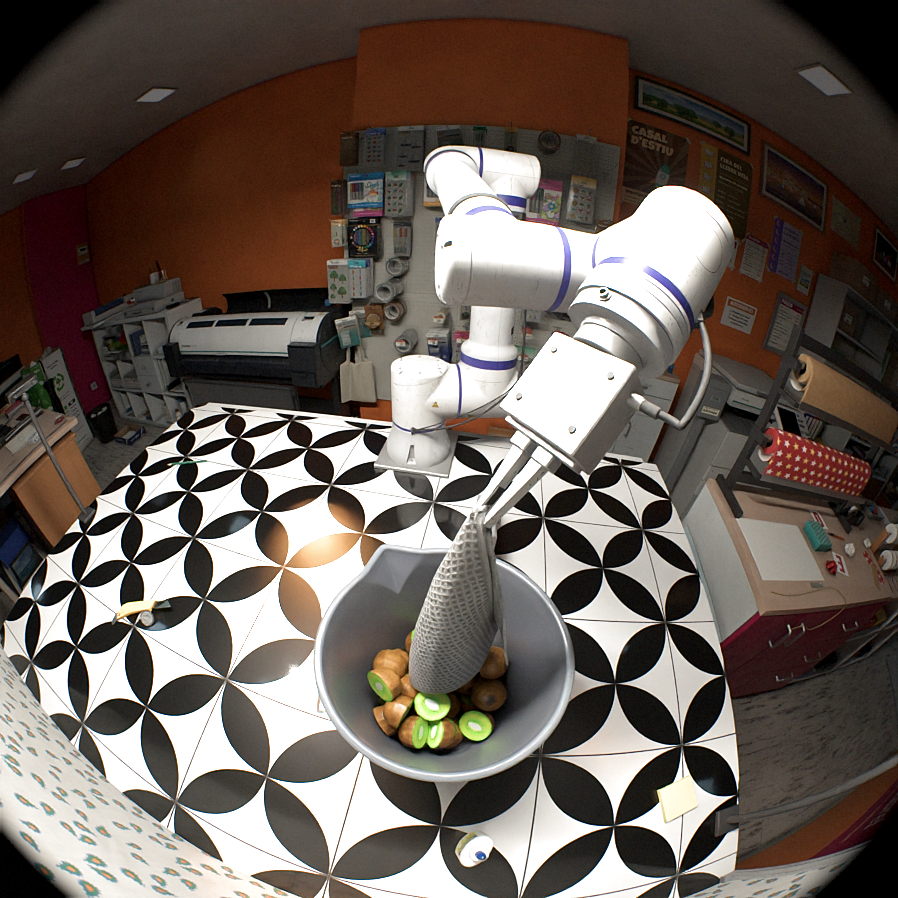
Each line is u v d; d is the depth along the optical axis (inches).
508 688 19.71
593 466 10.10
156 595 24.68
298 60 43.68
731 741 15.37
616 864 9.85
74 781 5.92
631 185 59.18
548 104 42.57
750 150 39.91
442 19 31.22
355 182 54.34
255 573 28.57
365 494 37.81
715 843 8.37
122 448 95.97
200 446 43.21
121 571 25.68
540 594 17.01
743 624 26.64
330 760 16.98
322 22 28.28
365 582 17.70
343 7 23.97
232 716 18.10
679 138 46.73
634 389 9.14
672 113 42.58
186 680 19.33
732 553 32.23
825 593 23.27
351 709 14.66
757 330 69.51
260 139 63.88
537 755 17.80
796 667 32.15
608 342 9.12
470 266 11.70
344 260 64.05
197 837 9.47
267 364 72.08
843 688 31.95
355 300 76.19
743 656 29.80
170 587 25.71
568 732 19.00
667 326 8.19
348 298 69.13
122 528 30.01
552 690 13.92
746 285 63.72
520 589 18.03
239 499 35.81
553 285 12.40
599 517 36.32
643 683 21.39
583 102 40.40
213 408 51.68
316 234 82.02
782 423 53.25
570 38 30.04
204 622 23.78
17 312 62.03
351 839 12.48
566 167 49.96
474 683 19.98
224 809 12.14
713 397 60.62
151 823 8.24
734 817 9.10
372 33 34.54
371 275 68.32
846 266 39.43
